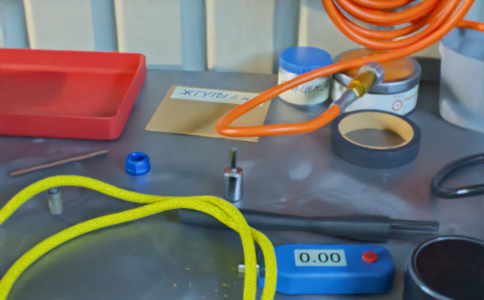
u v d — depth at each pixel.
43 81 0.912
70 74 0.930
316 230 0.648
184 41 0.937
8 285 0.591
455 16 0.797
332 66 0.836
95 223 0.660
